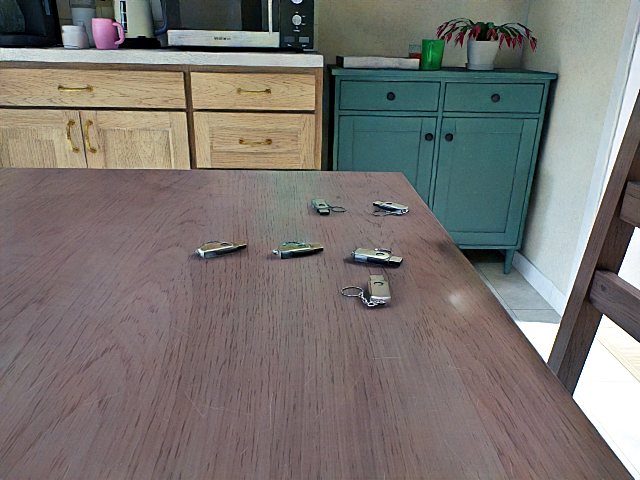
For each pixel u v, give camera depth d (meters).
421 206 0.697
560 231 1.977
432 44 1.908
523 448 0.282
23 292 0.441
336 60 2.170
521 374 0.346
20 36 1.689
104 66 1.715
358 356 0.362
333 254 0.534
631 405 1.473
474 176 2.110
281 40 1.837
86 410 0.304
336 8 2.233
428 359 0.360
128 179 0.797
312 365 0.351
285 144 1.815
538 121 2.028
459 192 2.133
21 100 1.727
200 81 1.725
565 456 0.278
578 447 0.284
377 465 0.269
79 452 0.273
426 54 1.963
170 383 0.329
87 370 0.340
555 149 2.019
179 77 1.718
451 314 0.421
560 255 1.976
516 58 2.337
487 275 2.282
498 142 2.061
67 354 0.357
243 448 0.278
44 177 0.798
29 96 1.723
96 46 1.760
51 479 0.256
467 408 0.312
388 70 1.922
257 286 0.461
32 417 0.297
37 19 1.814
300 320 0.407
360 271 0.496
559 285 1.982
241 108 1.762
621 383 1.569
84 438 0.283
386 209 0.672
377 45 2.295
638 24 1.518
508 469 0.268
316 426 0.295
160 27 2.229
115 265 0.497
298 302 0.434
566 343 0.721
